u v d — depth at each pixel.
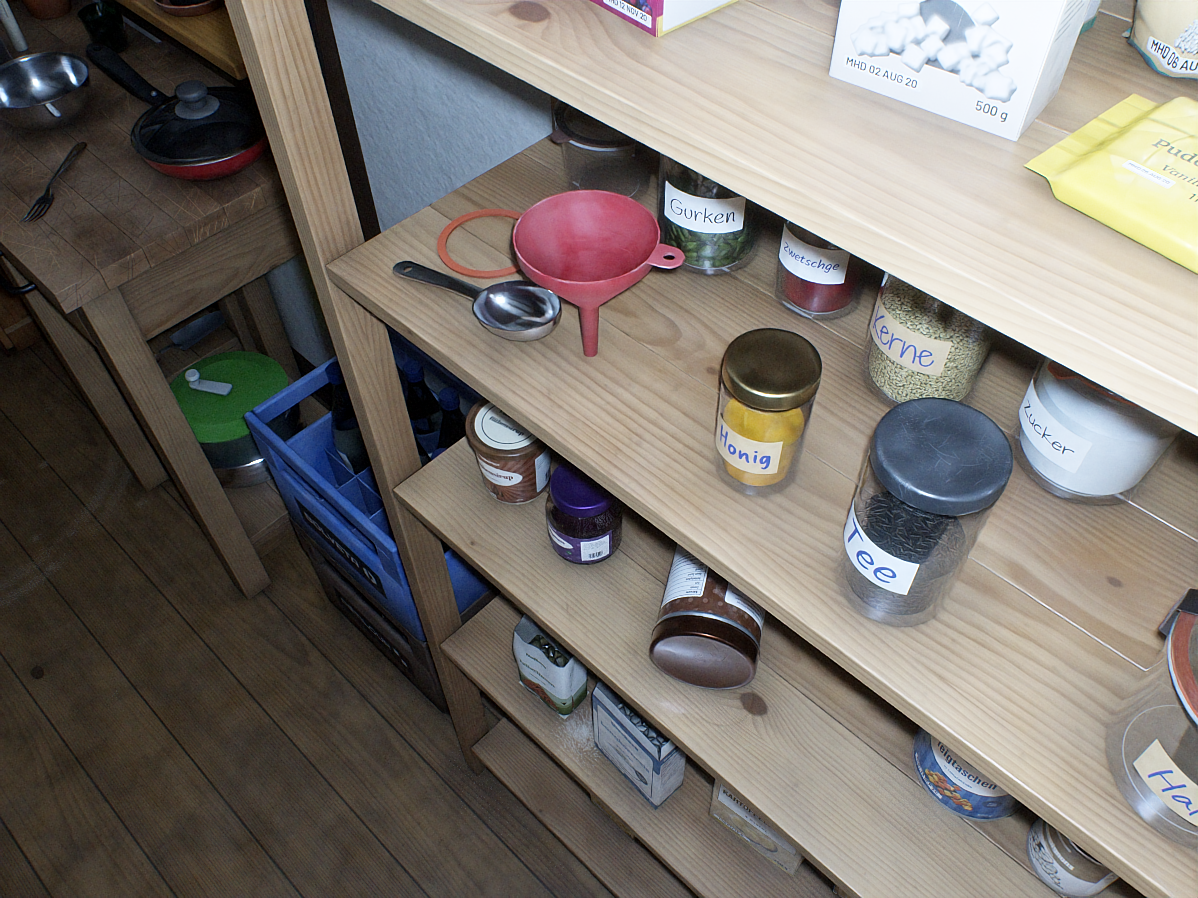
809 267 0.731
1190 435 0.692
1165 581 0.617
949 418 0.532
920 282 0.385
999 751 0.549
